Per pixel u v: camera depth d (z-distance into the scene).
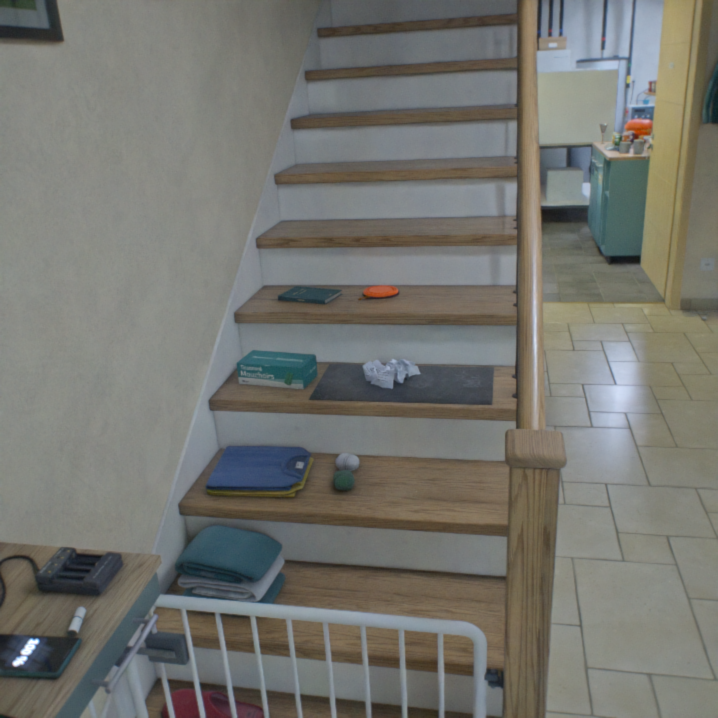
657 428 3.372
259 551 1.830
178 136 1.976
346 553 1.967
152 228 1.840
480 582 1.881
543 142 7.421
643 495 2.862
